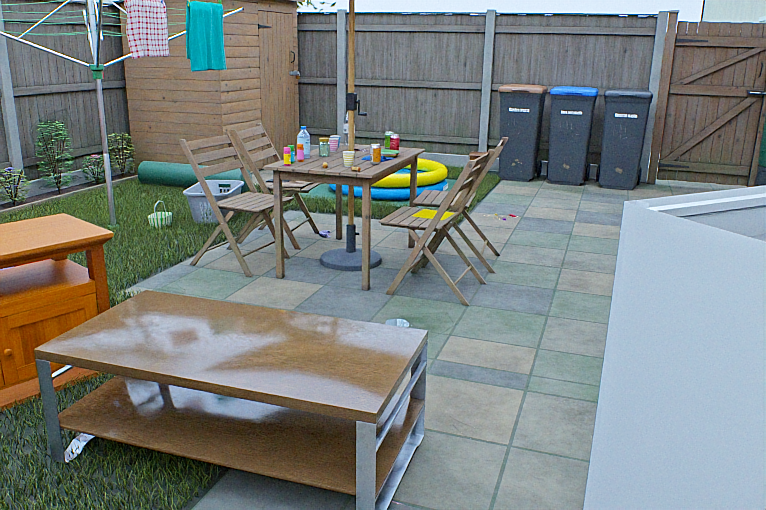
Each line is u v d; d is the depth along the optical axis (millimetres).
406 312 3704
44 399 2232
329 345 2253
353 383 2003
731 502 1333
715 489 1364
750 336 1253
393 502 2154
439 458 2391
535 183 7324
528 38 7515
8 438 2415
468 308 3777
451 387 2895
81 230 2845
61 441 2267
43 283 2803
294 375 2044
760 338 1234
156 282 4091
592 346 3318
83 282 2824
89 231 2832
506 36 7586
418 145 8296
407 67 8063
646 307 1476
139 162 7410
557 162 7203
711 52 6897
